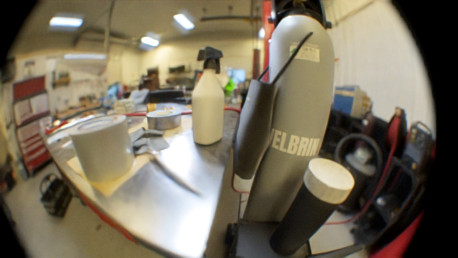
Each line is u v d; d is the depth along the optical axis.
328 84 0.245
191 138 0.377
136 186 0.179
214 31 5.511
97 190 0.150
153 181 0.196
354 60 1.037
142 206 0.145
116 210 0.128
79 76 1.823
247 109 0.371
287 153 0.345
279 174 0.378
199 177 0.215
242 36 5.384
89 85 2.200
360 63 0.918
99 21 2.359
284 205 0.408
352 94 0.978
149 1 2.373
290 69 0.277
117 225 0.259
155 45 6.449
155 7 2.820
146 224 0.121
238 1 2.745
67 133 0.383
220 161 0.266
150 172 0.218
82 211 0.748
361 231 0.408
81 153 0.139
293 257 0.275
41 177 0.794
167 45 6.334
